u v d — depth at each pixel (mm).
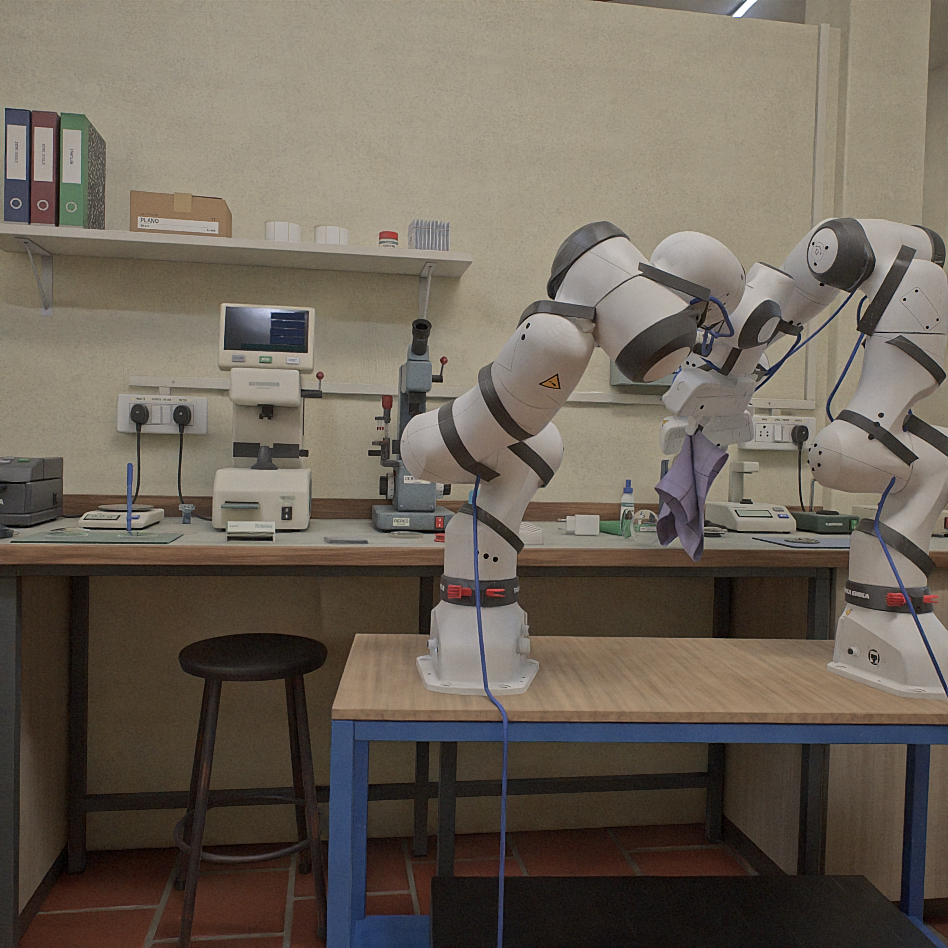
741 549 1661
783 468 2277
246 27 2023
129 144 1992
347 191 2073
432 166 2103
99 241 1824
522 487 1270
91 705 2022
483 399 1164
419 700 1130
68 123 1792
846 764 1735
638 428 2210
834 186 2271
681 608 2246
